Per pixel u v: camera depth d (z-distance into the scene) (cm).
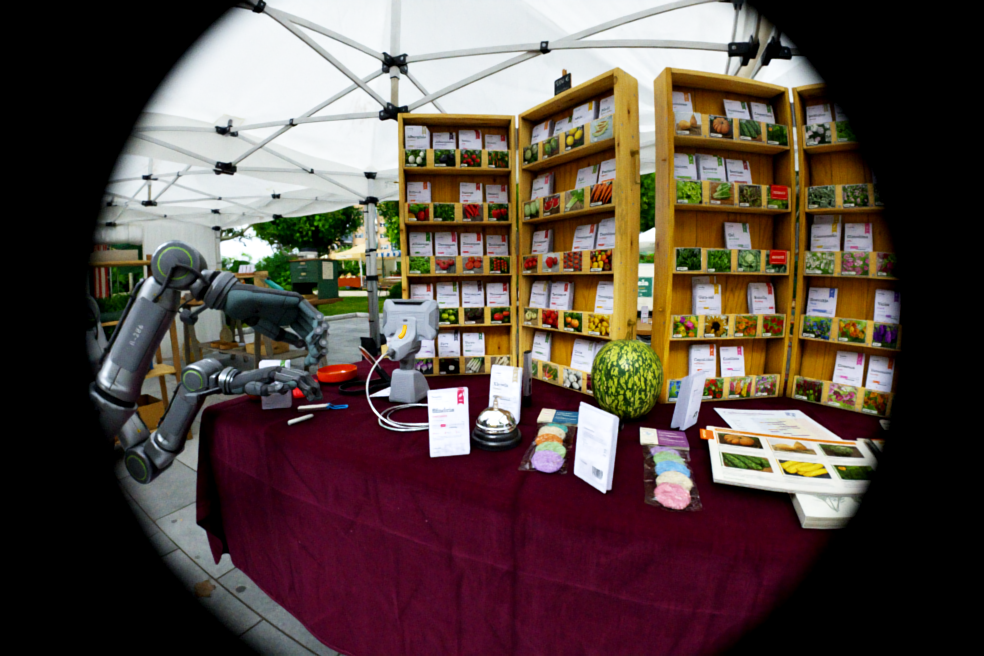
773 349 89.9
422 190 111.4
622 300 86.4
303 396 94.3
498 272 112.5
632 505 48.0
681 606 42.0
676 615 42.3
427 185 111.5
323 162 303.7
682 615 42.0
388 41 213.9
